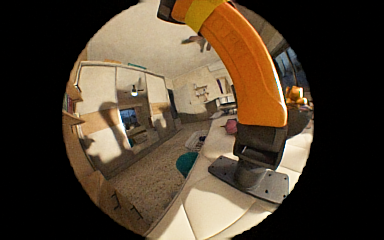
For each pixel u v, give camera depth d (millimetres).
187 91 3124
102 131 555
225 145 231
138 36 553
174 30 709
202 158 205
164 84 2089
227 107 688
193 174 150
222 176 107
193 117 3327
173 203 75
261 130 56
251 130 69
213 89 2701
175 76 3157
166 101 2120
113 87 736
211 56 1887
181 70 2698
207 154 215
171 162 908
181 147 1320
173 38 943
